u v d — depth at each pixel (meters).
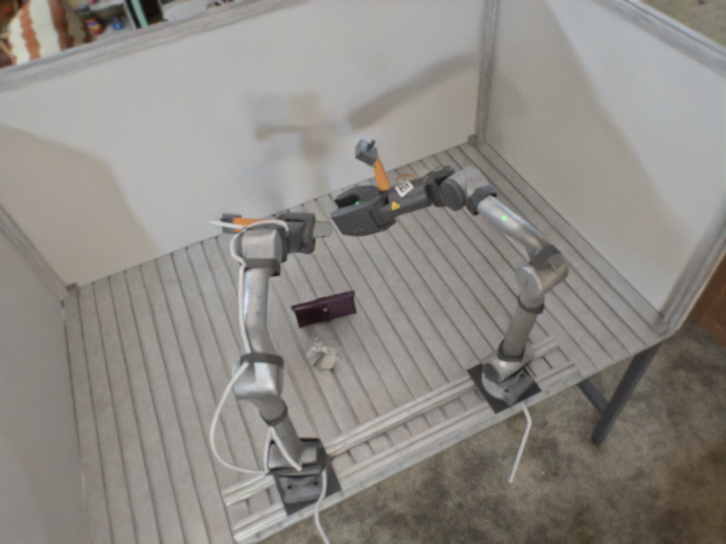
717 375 2.171
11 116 1.334
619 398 1.775
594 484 1.954
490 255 1.696
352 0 1.494
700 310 2.192
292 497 1.224
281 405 1.000
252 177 1.754
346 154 1.851
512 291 1.608
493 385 1.361
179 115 1.512
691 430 2.044
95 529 1.279
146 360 1.577
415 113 1.854
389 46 1.639
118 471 1.363
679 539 1.820
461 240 1.745
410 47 1.671
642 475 1.959
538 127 1.710
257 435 1.392
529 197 1.839
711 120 1.145
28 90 1.311
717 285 2.065
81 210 1.583
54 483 1.208
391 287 1.651
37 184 1.476
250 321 0.904
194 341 1.590
